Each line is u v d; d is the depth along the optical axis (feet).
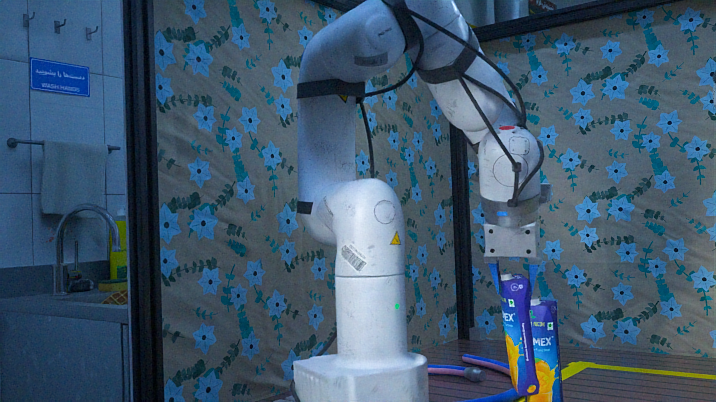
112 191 7.680
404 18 2.569
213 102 3.499
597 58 4.721
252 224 3.670
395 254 2.519
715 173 4.272
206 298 3.406
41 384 6.141
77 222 7.332
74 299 6.534
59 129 7.220
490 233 2.982
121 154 7.792
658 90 4.478
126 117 3.091
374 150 4.555
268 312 3.731
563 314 4.868
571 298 4.832
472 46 2.531
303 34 4.058
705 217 4.306
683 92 4.385
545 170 4.950
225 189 3.534
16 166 6.845
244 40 3.686
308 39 4.091
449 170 5.301
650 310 4.507
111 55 7.750
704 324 4.309
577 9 4.710
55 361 5.999
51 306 6.040
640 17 4.547
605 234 4.687
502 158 2.809
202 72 3.452
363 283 2.480
